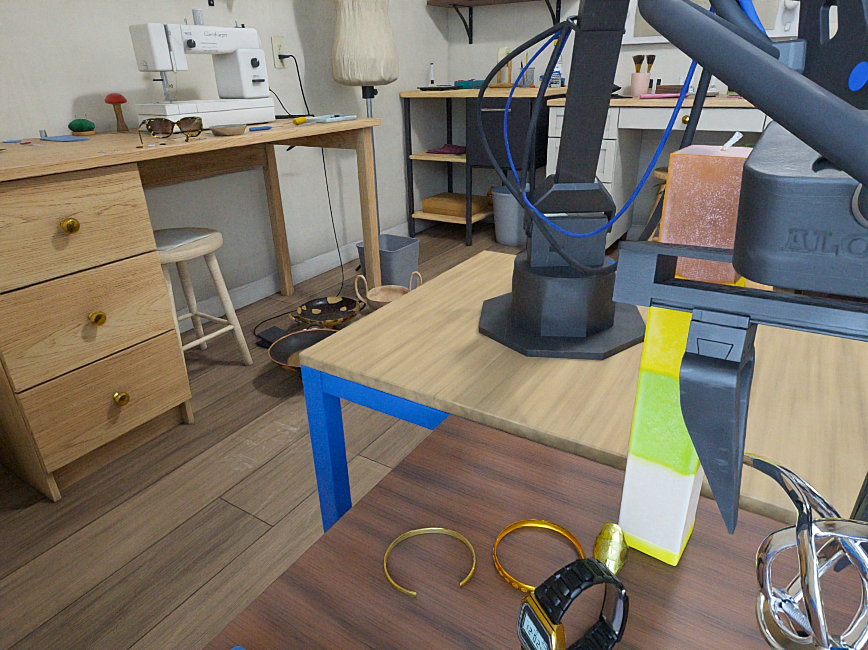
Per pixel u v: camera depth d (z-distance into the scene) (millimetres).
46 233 1166
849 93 166
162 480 1371
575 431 509
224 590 1073
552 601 275
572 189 625
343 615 337
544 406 548
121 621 1017
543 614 276
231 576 1102
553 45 2995
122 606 1046
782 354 632
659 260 222
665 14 106
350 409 1638
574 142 591
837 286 115
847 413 524
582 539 386
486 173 3475
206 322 2246
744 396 231
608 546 358
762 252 121
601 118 573
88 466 1392
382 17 2224
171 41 1569
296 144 2152
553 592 277
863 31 163
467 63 3286
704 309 211
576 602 341
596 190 626
